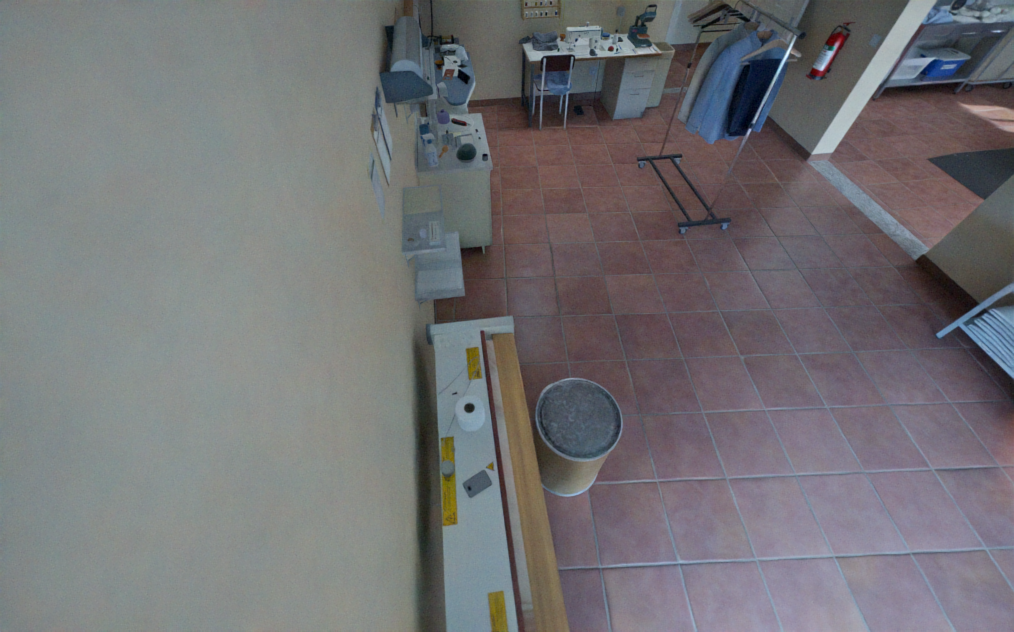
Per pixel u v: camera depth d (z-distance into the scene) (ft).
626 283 11.101
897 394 9.015
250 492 1.560
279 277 2.007
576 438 6.233
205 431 1.348
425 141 9.459
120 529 1.003
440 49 13.769
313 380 2.274
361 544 2.758
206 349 1.400
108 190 1.081
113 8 1.168
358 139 4.057
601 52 14.857
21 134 0.878
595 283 11.104
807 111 14.514
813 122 14.325
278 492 1.764
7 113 0.855
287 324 2.035
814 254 11.780
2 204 0.826
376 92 5.265
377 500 3.262
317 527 2.109
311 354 2.288
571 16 15.355
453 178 9.761
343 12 4.042
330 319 2.660
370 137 4.672
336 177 3.160
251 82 1.950
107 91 1.114
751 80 9.187
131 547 1.027
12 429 0.798
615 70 15.878
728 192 13.640
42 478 0.841
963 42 17.831
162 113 1.318
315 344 2.362
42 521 0.832
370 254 4.002
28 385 0.835
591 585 6.847
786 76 15.233
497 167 14.608
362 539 2.791
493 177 14.224
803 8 13.627
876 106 17.388
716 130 10.534
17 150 0.866
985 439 8.378
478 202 10.409
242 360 1.608
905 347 9.781
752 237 12.255
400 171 6.904
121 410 1.044
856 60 12.591
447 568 4.359
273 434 1.778
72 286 0.952
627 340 9.934
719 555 7.112
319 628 2.001
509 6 14.827
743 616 6.581
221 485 1.397
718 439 8.397
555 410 6.519
